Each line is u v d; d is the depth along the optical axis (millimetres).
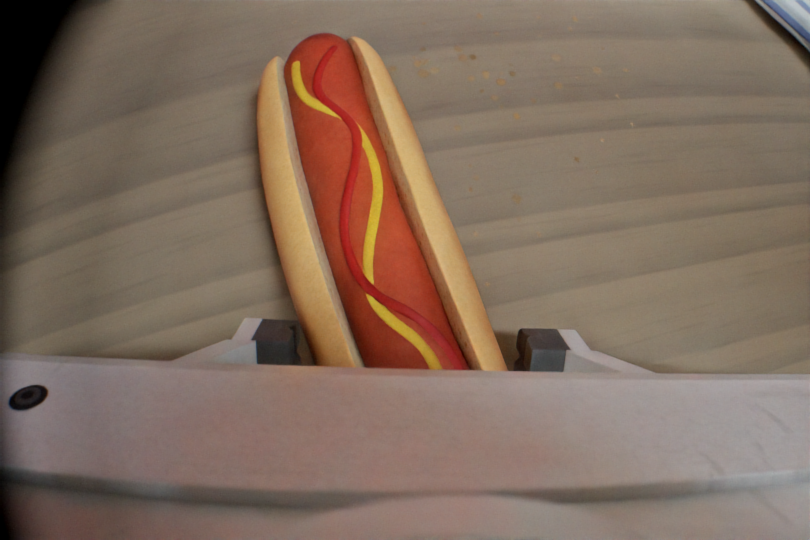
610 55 233
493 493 72
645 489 81
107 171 130
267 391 78
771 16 293
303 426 73
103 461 50
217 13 164
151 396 66
